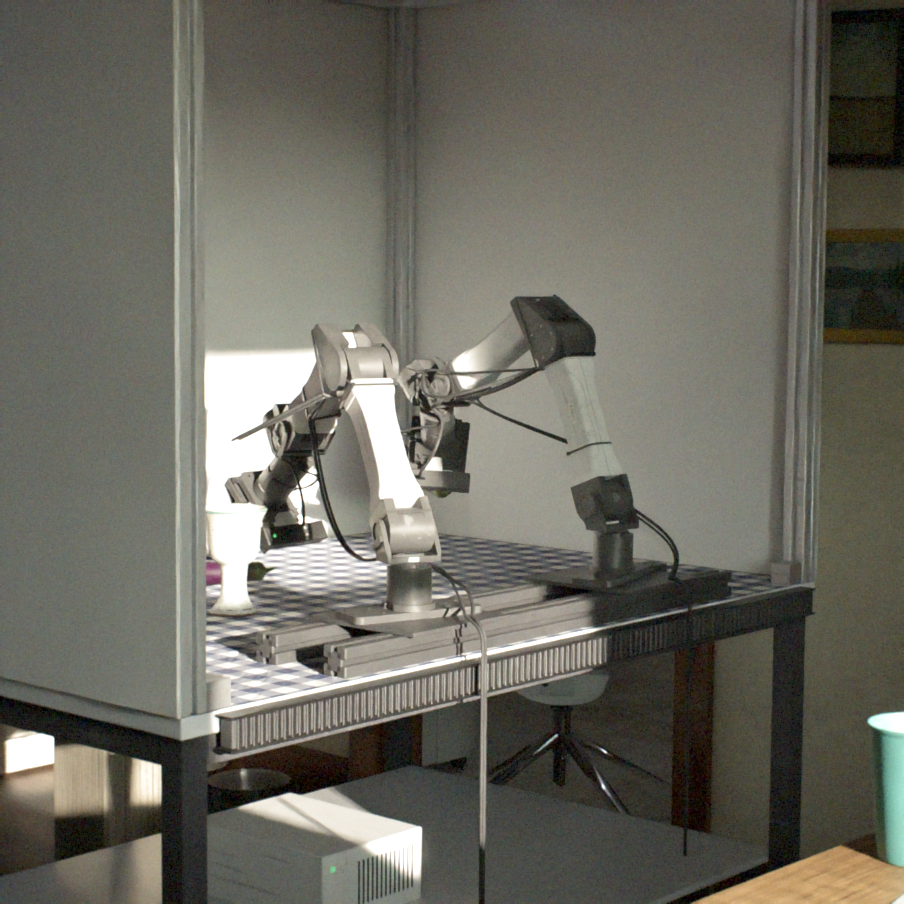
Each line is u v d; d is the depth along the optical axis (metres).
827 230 3.486
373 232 3.815
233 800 4.382
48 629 2.396
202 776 2.295
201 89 2.211
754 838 3.715
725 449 3.401
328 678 2.478
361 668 2.490
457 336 3.792
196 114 2.208
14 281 2.396
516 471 3.715
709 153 3.384
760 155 3.317
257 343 3.604
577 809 3.613
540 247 3.643
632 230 3.502
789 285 3.295
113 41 2.244
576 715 5.406
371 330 2.847
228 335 3.548
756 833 3.712
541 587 2.962
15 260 2.392
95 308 2.296
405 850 3.060
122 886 3.142
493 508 3.759
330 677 2.484
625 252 3.515
